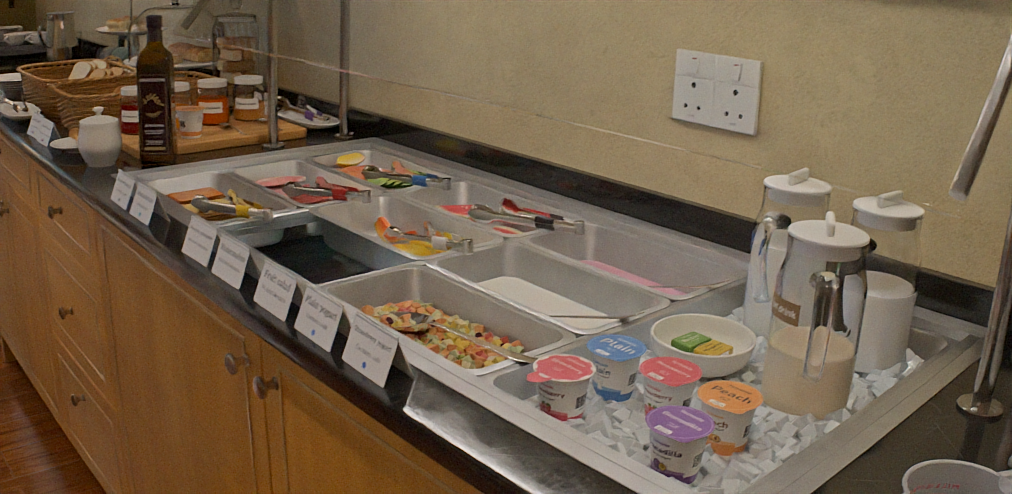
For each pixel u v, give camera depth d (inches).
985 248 43.77
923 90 45.09
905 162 46.43
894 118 46.53
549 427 32.87
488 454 30.94
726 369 39.72
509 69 67.63
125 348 62.69
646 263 56.48
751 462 33.32
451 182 67.99
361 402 35.46
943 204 45.17
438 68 73.74
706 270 53.29
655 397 36.07
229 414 49.43
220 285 44.50
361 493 39.48
